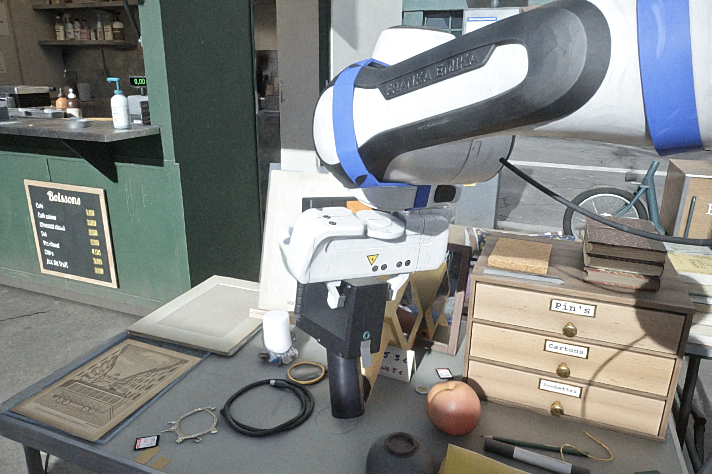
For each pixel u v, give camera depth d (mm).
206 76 2417
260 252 3080
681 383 2132
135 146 2342
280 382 867
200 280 2569
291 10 3631
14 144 2634
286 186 1021
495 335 802
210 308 1126
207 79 2426
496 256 832
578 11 254
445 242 634
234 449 730
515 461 714
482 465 660
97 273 2649
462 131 311
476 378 836
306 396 849
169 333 1013
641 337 721
